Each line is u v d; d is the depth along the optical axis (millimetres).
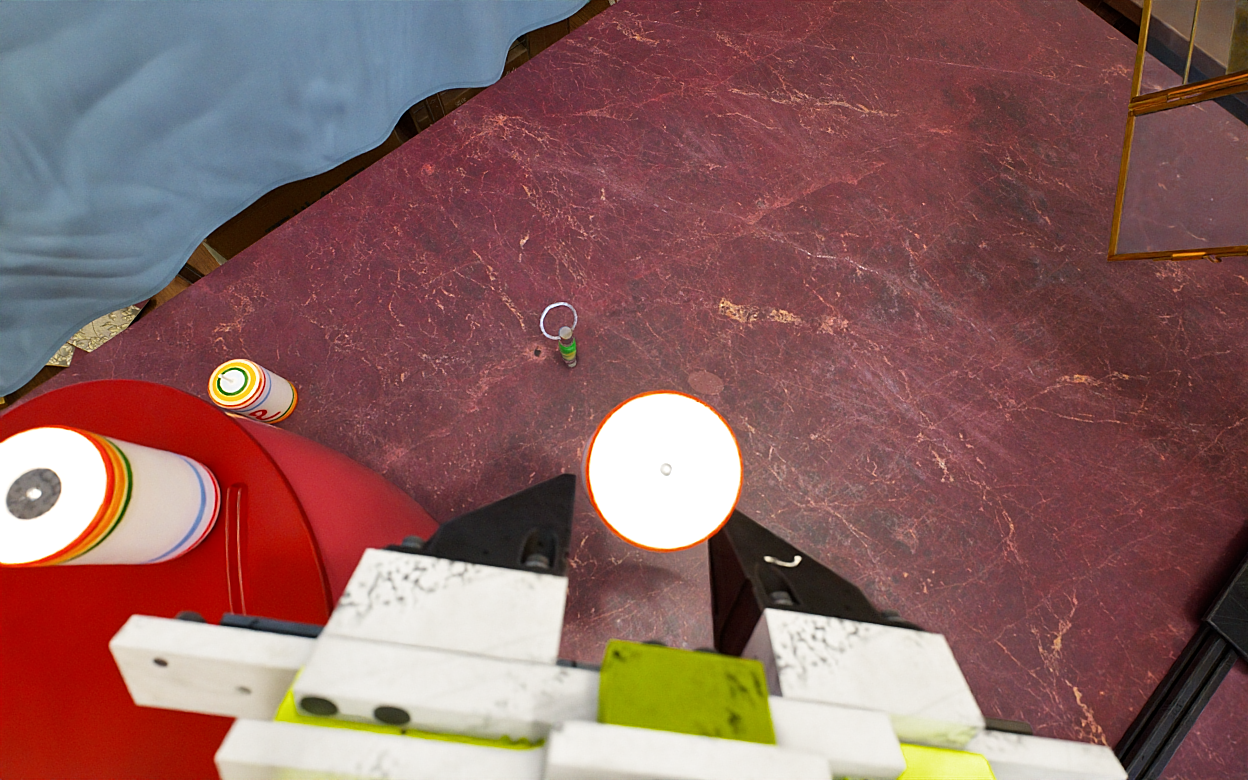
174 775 208
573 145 584
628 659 100
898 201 585
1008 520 499
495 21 557
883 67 632
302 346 511
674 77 614
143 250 485
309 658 99
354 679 97
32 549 162
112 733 217
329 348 512
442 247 545
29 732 226
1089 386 538
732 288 548
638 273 548
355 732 92
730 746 91
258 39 428
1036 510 503
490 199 562
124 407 245
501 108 592
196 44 410
